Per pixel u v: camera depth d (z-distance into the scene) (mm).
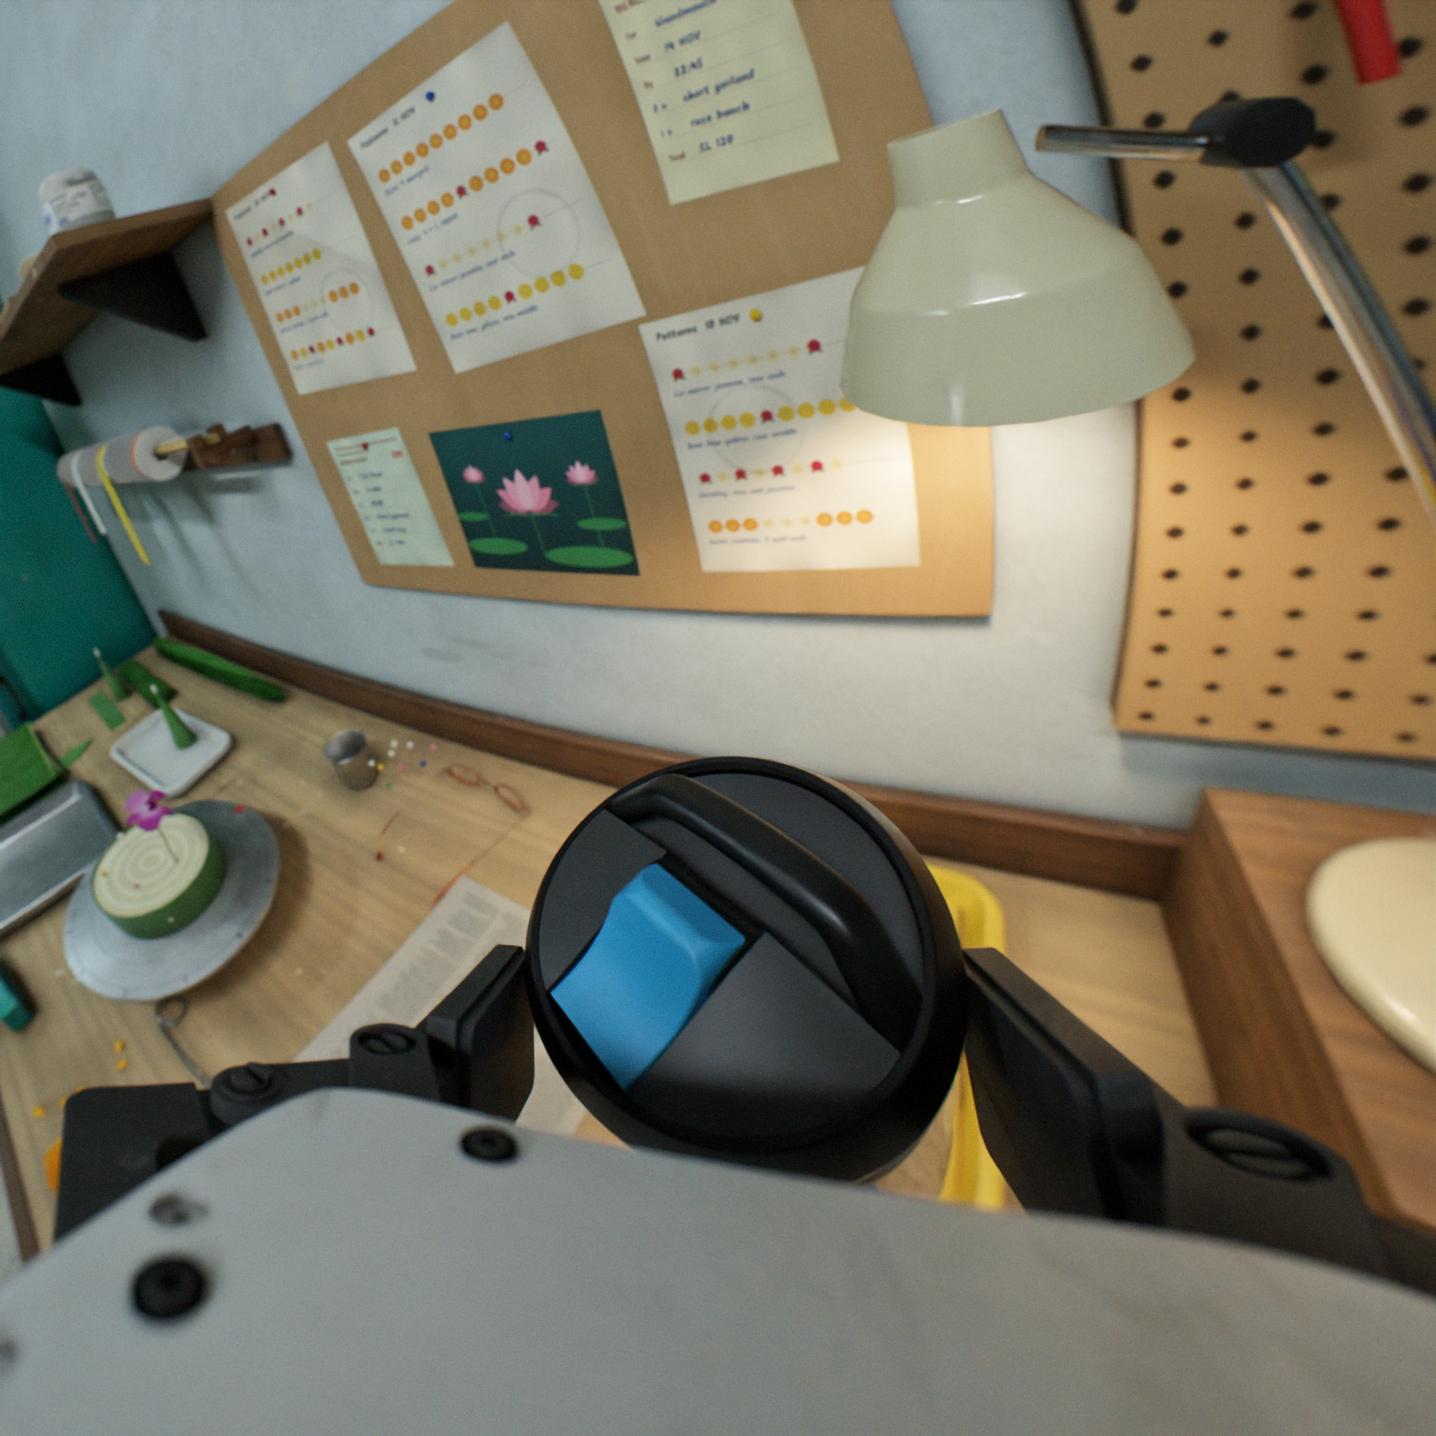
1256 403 112
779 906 65
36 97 852
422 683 710
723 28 240
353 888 520
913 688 276
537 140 349
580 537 446
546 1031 68
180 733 891
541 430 438
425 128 405
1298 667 108
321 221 518
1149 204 126
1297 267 93
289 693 954
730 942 57
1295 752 115
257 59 501
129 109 678
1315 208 64
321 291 555
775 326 284
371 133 440
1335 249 62
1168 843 155
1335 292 65
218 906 487
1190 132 82
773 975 52
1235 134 71
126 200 765
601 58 296
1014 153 115
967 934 214
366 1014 373
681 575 387
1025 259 111
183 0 534
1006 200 117
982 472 216
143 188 724
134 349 920
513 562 510
